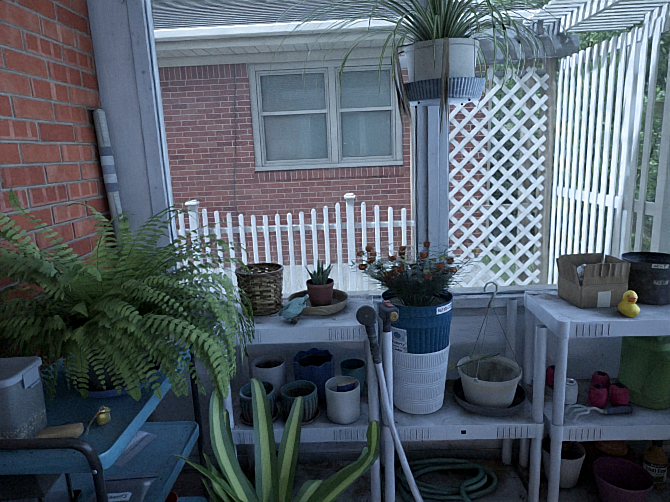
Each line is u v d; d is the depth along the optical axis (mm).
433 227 1996
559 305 1769
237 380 2176
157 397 1319
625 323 1598
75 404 1278
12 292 1395
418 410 1796
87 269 1151
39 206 1534
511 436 1724
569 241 3606
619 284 1712
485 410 1758
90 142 1852
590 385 1816
